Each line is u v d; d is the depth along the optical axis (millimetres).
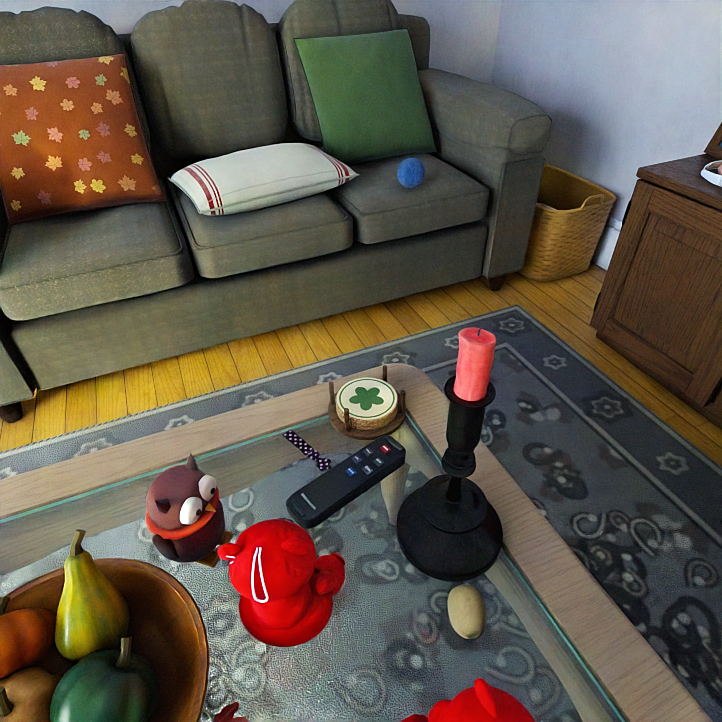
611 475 1225
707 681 881
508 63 2216
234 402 1455
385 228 1474
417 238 1604
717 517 1129
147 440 759
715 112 1488
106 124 1382
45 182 1351
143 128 1581
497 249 1715
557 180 2086
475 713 357
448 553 578
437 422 774
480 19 2159
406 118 1672
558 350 1605
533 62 2082
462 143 1682
